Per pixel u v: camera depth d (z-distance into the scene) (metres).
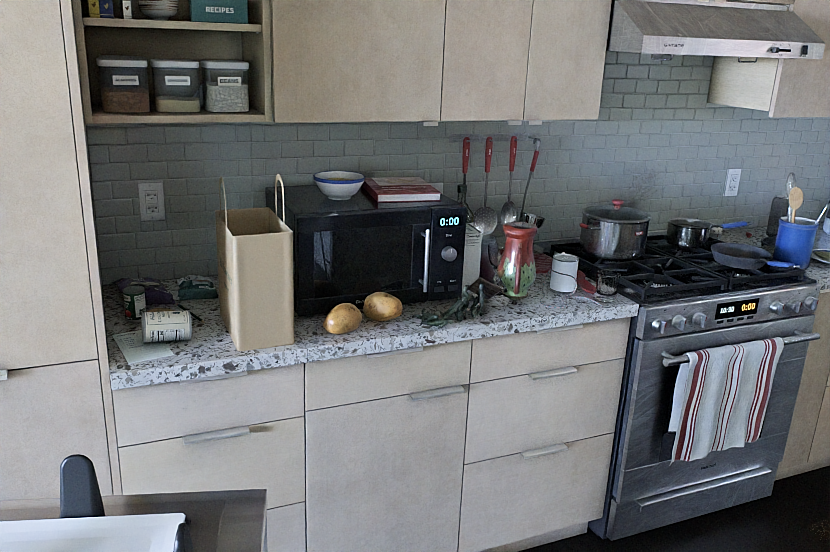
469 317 2.094
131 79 1.847
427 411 2.095
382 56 2.011
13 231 1.527
